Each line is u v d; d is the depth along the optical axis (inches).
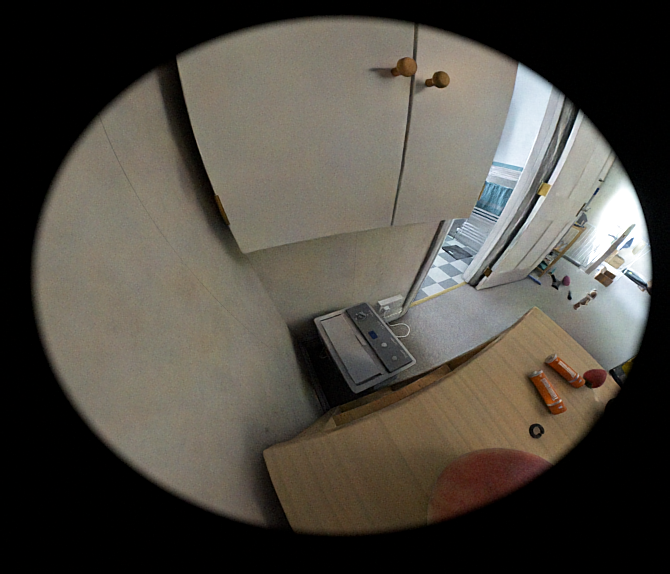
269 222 9.19
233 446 3.17
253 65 3.25
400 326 43.18
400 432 3.53
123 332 2.12
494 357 5.07
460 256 68.07
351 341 21.38
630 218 48.15
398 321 44.46
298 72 3.99
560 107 12.00
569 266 64.95
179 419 2.30
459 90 5.75
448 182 11.31
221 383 4.65
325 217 10.32
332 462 2.92
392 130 7.27
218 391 4.25
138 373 2.05
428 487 2.14
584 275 58.06
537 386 3.66
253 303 13.24
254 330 10.87
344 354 19.93
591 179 20.87
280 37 2.53
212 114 4.26
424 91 5.68
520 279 55.22
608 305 39.62
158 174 3.99
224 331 6.69
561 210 28.40
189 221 6.14
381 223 12.29
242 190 7.30
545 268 56.68
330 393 30.20
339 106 5.67
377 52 3.74
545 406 3.16
